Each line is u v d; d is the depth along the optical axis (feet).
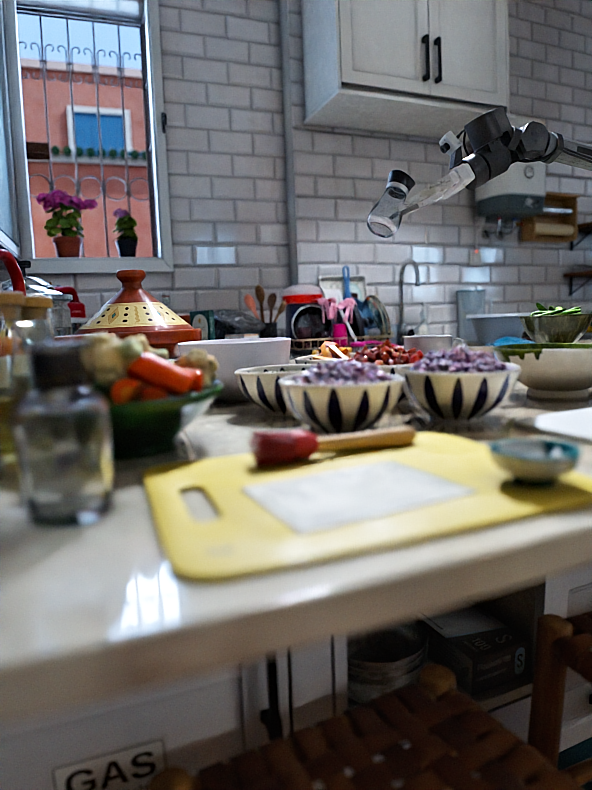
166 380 1.695
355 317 7.161
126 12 7.728
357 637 2.866
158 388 1.712
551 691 2.221
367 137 8.040
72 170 20.503
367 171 8.097
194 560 0.968
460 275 8.947
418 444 1.778
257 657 0.836
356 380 1.928
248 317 6.921
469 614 2.953
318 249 7.952
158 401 1.632
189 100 7.353
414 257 8.567
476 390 2.014
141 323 3.584
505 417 2.246
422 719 1.750
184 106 7.356
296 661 2.124
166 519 1.181
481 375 1.990
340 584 0.889
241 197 7.783
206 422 2.422
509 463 1.258
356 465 1.556
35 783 1.818
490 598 2.987
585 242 9.888
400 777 1.538
